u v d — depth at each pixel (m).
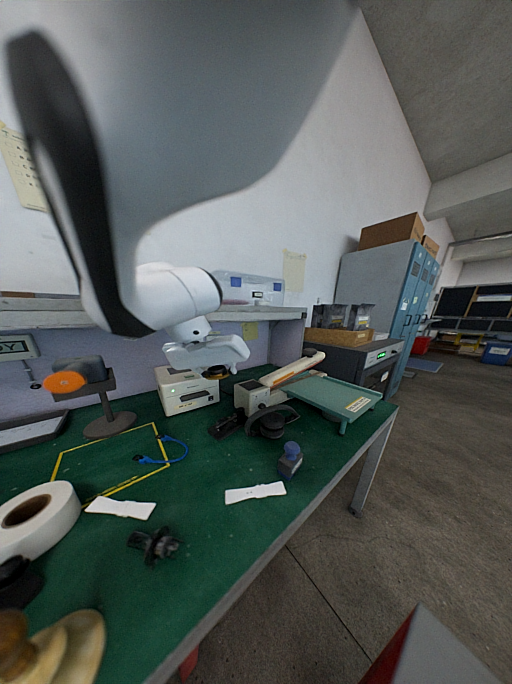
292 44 0.065
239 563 0.239
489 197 1.865
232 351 0.371
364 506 0.879
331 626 0.543
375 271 1.227
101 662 0.171
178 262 0.718
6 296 0.336
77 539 0.261
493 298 3.453
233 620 0.552
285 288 1.117
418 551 0.716
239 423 0.522
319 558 0.692
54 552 0.247
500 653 0.503
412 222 1.066
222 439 0.465
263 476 0.364
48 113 0.070
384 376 1.072
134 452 0.421
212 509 0.303
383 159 1.378
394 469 1.088
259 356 1.076
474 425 1.525
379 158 1.343
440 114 1.369
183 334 0.339
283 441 0.463
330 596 0.600
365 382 1.164
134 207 0.102
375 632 0.534
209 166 0.094
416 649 0.175
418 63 1.091
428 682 0.160
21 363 0.502
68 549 0.250
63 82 0.066
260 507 0.307
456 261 4.570
